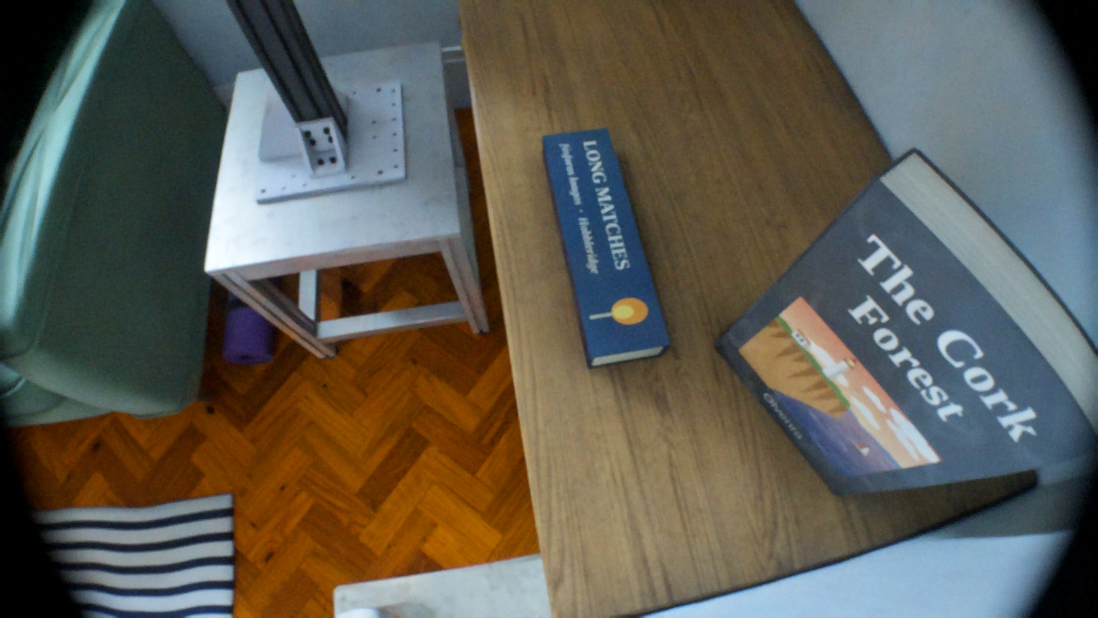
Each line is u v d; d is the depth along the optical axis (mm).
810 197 451
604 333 362
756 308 312
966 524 323
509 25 536
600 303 372
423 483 1051
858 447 292
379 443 1082
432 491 1045
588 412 366
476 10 546
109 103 784
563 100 491
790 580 319
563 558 326
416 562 987
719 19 552
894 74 454
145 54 896
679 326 396
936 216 187
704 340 392
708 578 322
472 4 550
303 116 742
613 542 331
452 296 1230
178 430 1074
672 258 421
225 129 1230
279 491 1032
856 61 502
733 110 492
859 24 484
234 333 1060
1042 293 174
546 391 372
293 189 773
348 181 781
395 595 934
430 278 1249
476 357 1168
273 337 1129
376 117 836
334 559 982
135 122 860
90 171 730
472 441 1090
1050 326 168
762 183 456
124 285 794
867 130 490
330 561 980
